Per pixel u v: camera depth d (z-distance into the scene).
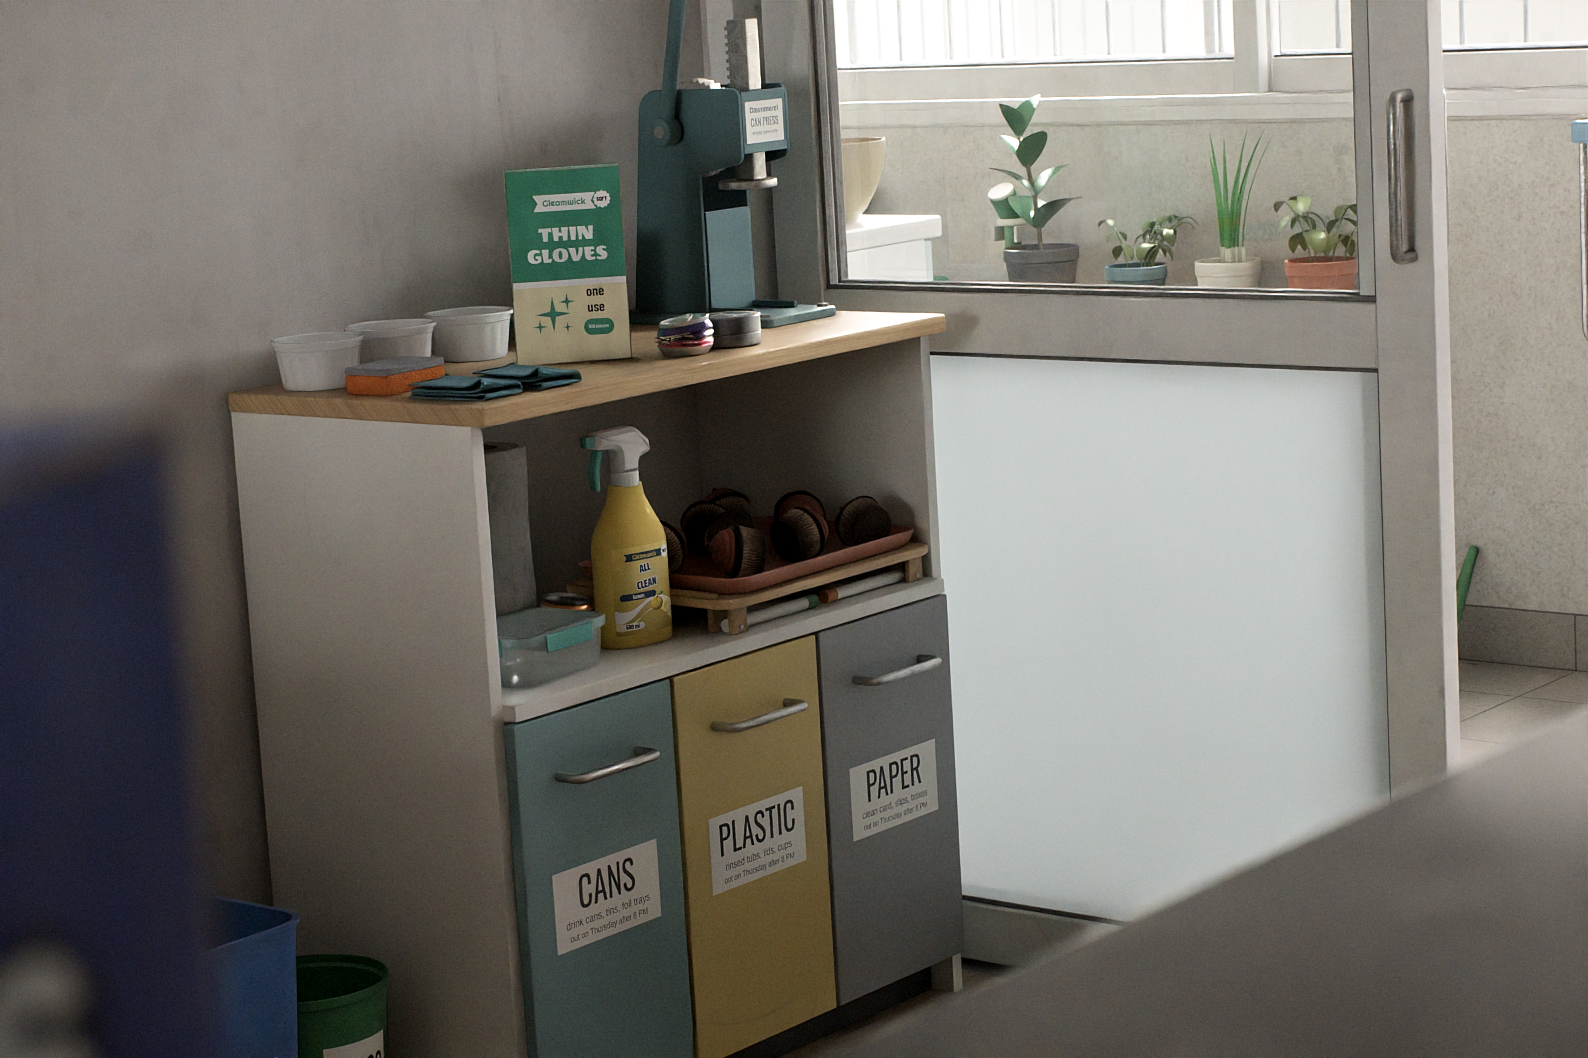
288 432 3.761
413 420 3.626
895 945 4.179
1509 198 5.820
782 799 3.991
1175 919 0.429
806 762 4.022
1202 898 0.438
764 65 4.421
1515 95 5.791
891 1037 0.390
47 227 3.623
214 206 3.799
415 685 3.699
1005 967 4.396
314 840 3.848
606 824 3.756
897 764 4.158
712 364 3.837
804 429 4.313
